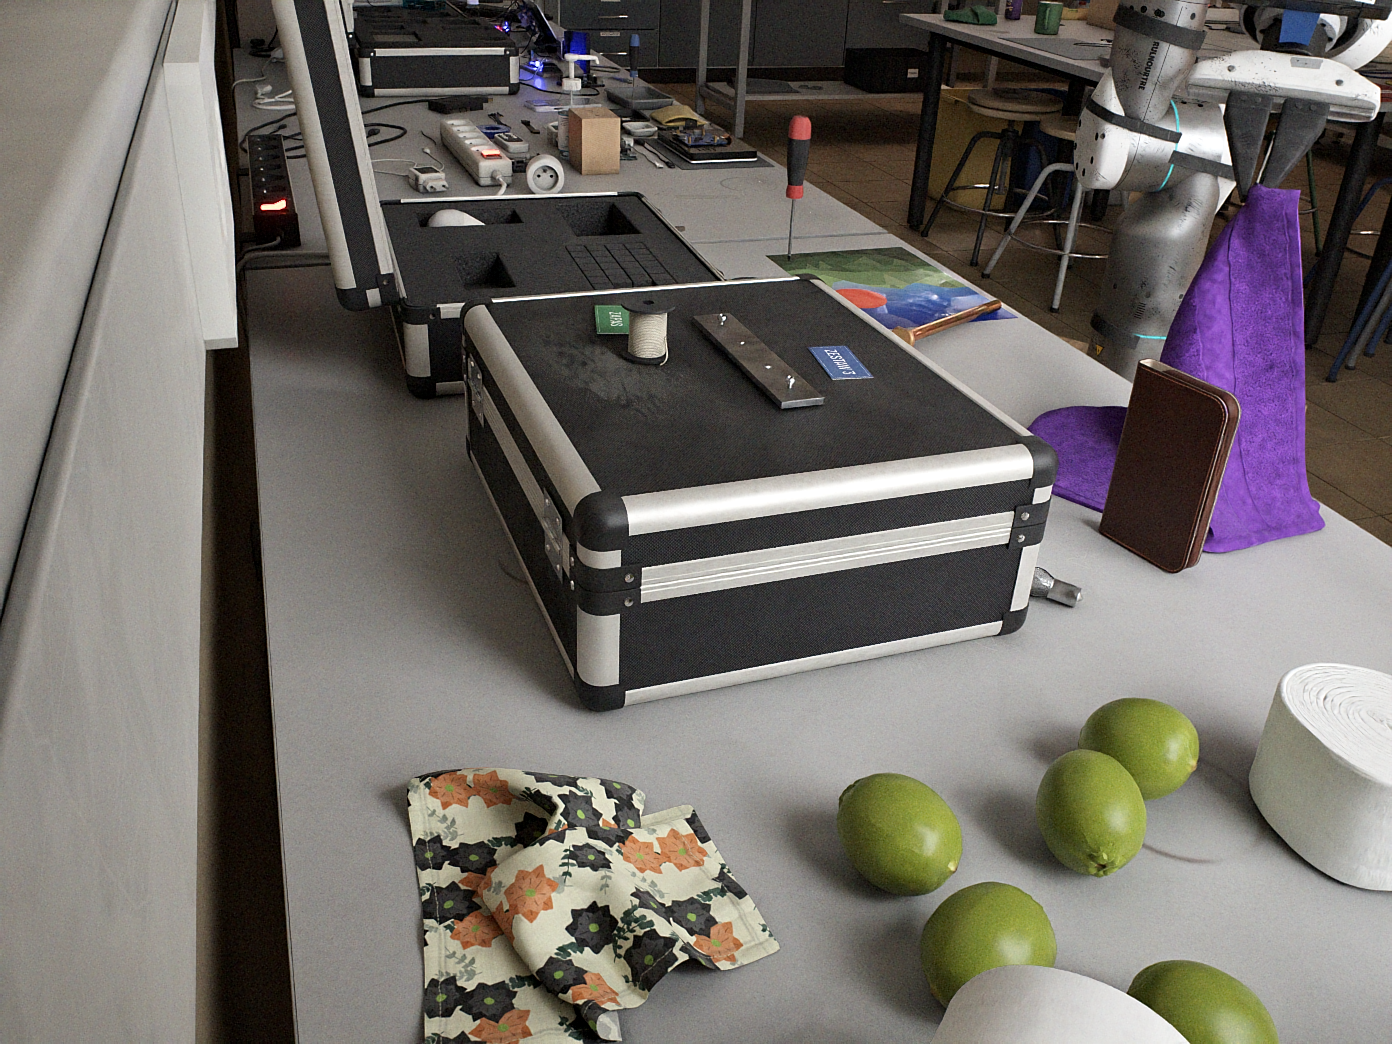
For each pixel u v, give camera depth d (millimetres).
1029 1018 474
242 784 1011
